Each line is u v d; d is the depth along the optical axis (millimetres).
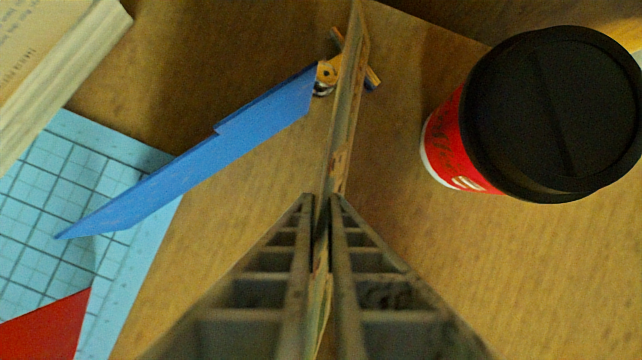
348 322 66
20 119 263
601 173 186
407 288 82
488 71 198
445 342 67
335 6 310
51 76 263
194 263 292
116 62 297
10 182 285
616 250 312
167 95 298
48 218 285
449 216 306
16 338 210
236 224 295
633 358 308
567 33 189
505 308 304
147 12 301
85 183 288
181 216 293
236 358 68
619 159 188
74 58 270
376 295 83
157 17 301
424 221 304
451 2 503
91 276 285
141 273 287
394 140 307
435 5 521
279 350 58
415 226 304
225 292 78
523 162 184
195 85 300
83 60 278
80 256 285
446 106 246
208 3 304
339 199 147
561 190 185
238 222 296
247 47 304
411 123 308
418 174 306
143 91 297
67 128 290
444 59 313
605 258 311
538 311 306
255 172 299
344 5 310
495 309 304
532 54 191
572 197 202
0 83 244
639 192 316
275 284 82
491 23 515
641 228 315
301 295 75
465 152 215
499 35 534
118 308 285
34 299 282
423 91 310
